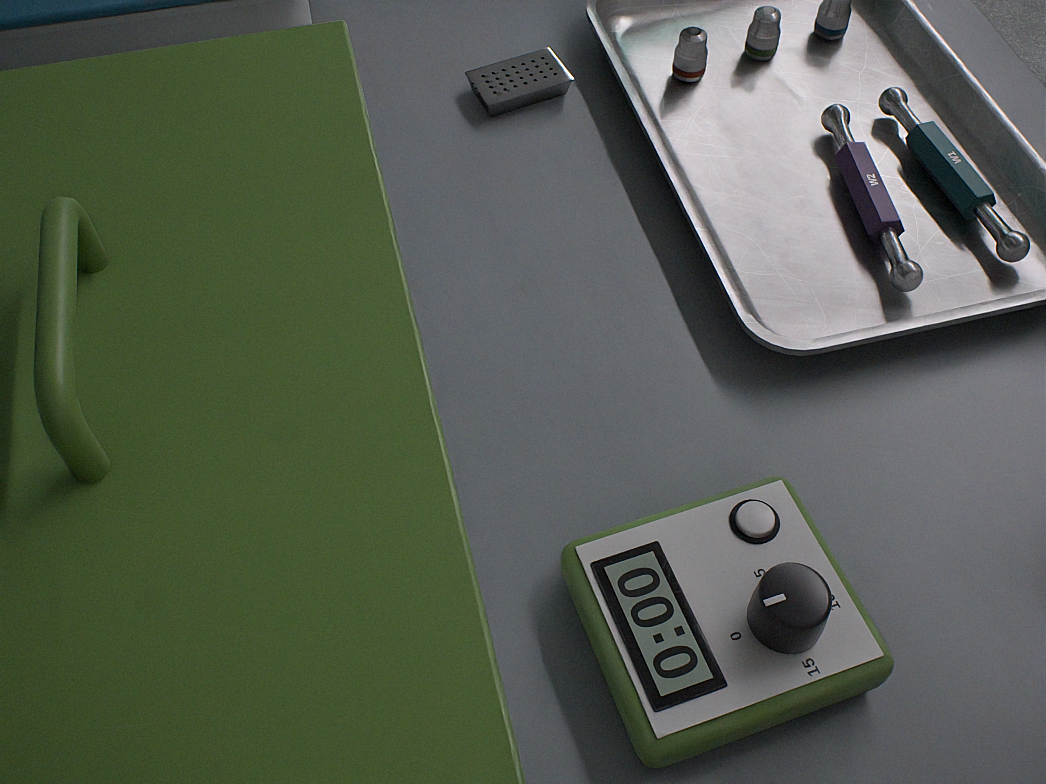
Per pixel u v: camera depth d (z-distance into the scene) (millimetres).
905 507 416
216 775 240
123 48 443
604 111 562
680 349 465
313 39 405
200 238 342
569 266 495
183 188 356
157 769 241
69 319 281
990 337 467
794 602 344
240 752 243
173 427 298
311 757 242
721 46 591
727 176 528
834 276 487
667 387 453
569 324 474
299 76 391
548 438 438
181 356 313
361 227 344
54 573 271
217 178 359
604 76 580
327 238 341
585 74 581
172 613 264
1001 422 440
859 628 360
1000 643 382
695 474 426
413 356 312
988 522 412
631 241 505
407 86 577
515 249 502
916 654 380
